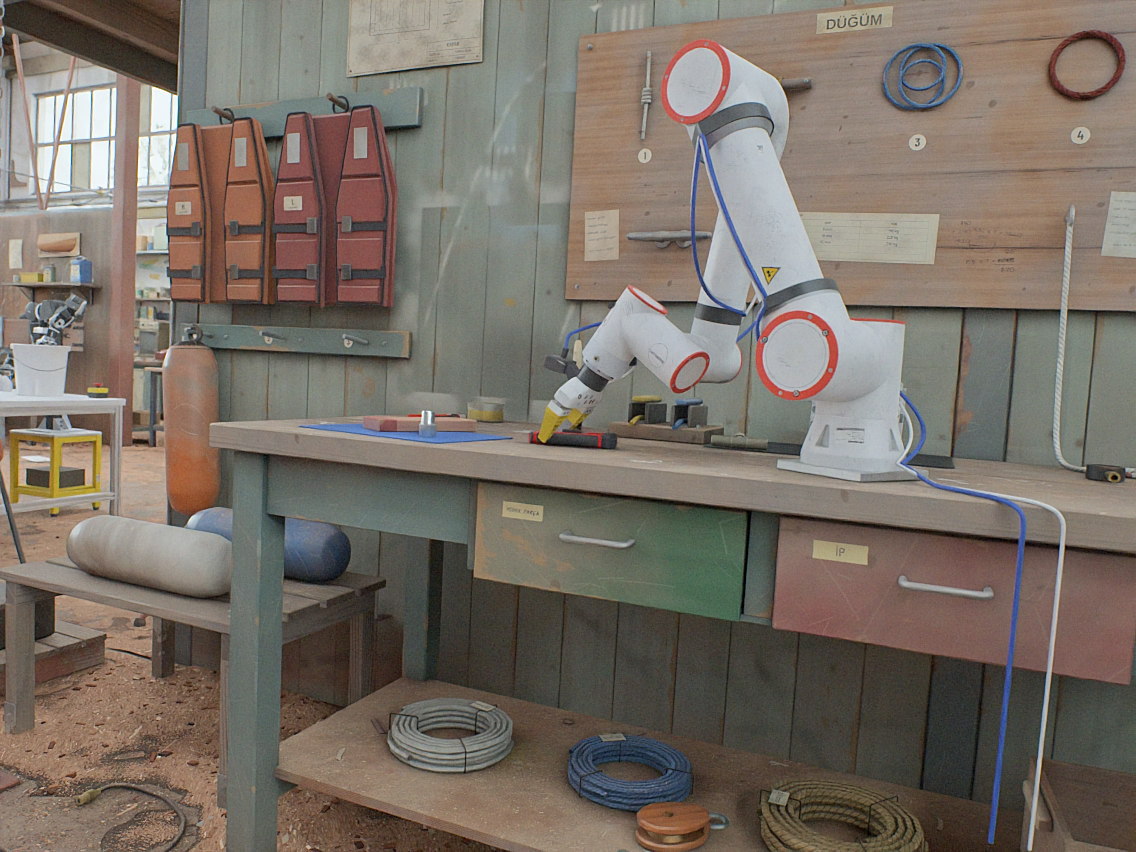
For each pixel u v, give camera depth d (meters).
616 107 1.938
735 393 1.877
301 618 1.935
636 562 1.225
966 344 1.684
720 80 1.155
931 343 1.711
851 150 1.737
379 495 1.426
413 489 1.398
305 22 2.311
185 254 2.383
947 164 1.665
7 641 2.056
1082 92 1.559
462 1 2.097
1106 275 1.564
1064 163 1.583
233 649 1.556
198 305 2.515
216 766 1.977
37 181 10.677
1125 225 1.547
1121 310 1.557
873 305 1.738
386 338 2.216
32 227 8.530
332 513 1.468
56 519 4.684
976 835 1.484
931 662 1.737
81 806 1.778
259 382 2.429
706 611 1.185
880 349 1.145
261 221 2.265
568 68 2.004
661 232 1.864
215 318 2.488
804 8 1.781
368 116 2.092
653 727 1.988
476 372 2.138
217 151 2.354
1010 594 1.029
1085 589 0.996
